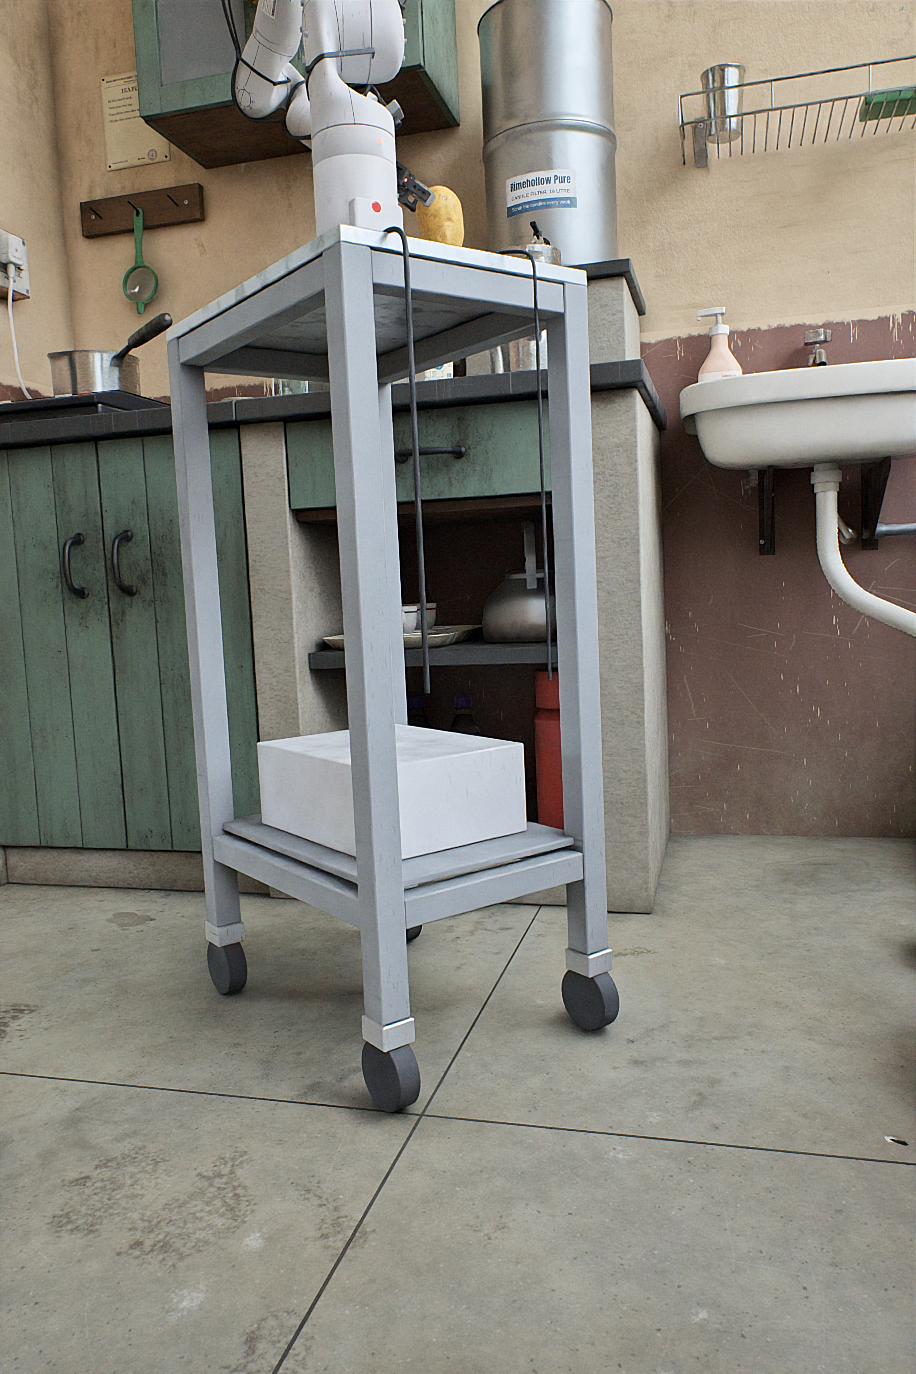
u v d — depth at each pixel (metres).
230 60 1.811
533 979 1.292
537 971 1.318
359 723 0.943
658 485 1.833
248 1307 0.724
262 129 1.927
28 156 2.089
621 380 1.420
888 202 1.773
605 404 1.458
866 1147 0.887
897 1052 1.056
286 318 1.023
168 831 1.725
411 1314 0.709
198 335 1.154
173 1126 0.975
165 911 1.641
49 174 2.153
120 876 1.778
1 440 1.694
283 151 2.028
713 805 1.958
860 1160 0.868
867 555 1.840
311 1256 0.776
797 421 1.560
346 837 1.084
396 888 0.962
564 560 1.088
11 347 2.029
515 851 1.071
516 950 1.395
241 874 1.714
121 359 1.890
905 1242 0.761
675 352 1.892
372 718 0.938
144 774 1.726
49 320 2.144
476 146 1.949
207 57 1.821
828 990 1.218
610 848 1.522
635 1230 0.789
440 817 1.080
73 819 1.773
